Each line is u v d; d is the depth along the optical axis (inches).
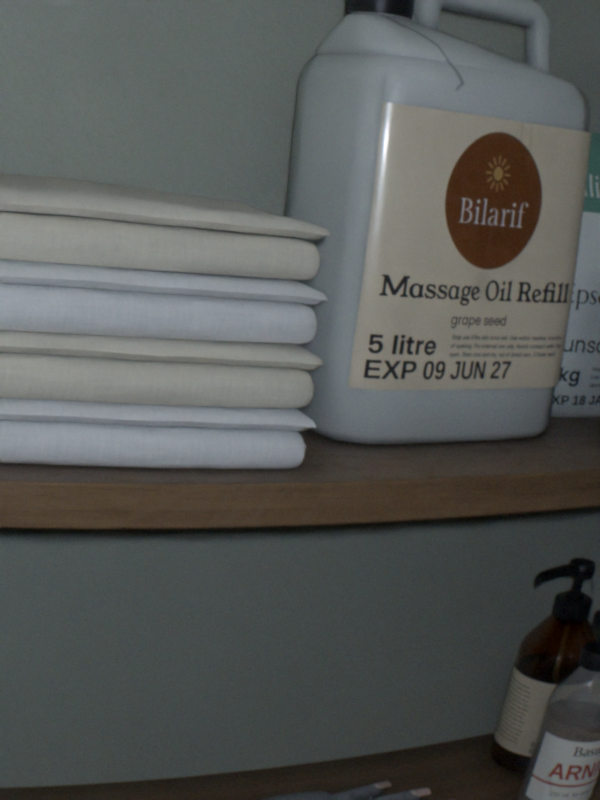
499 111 28.81
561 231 29.68
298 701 35.70
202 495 24.39
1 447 24.25
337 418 28.62
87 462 24.77
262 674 35.29
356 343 28.37
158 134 33.30
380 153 28.19
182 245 24.85
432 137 28.25
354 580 35.80
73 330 24.49
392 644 36.37
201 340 25.91
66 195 24.90
